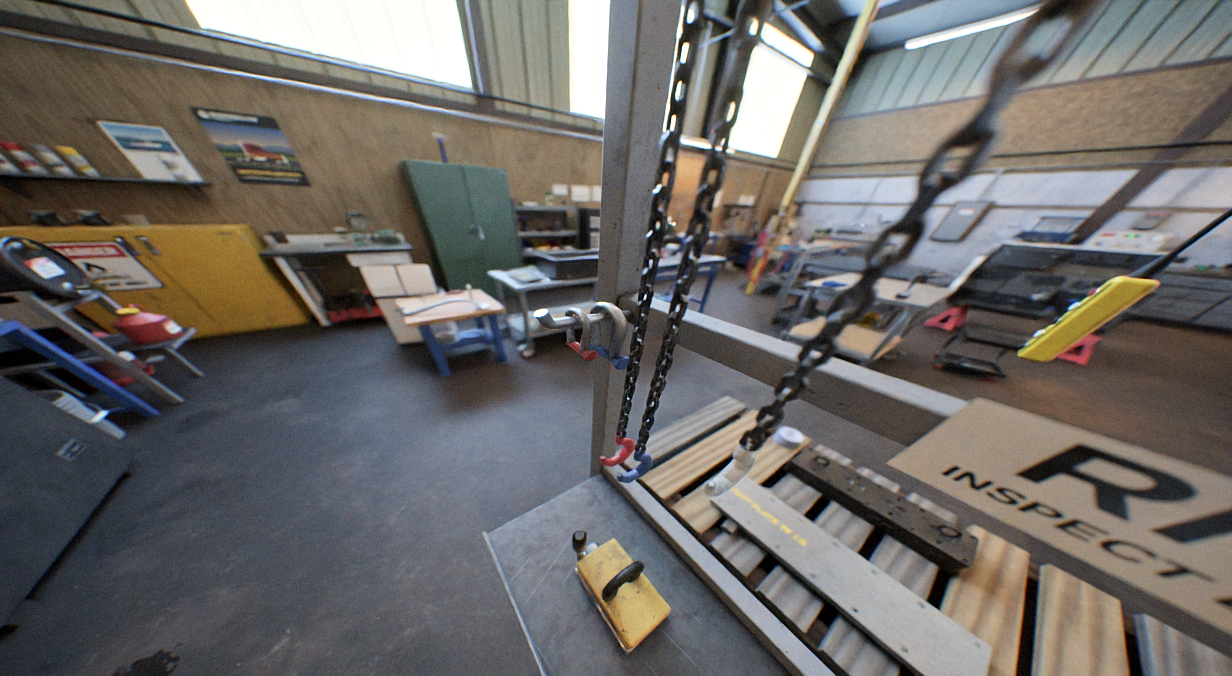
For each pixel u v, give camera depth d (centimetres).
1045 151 444.9
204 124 220.4
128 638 84.2
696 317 36.3
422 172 271.0
